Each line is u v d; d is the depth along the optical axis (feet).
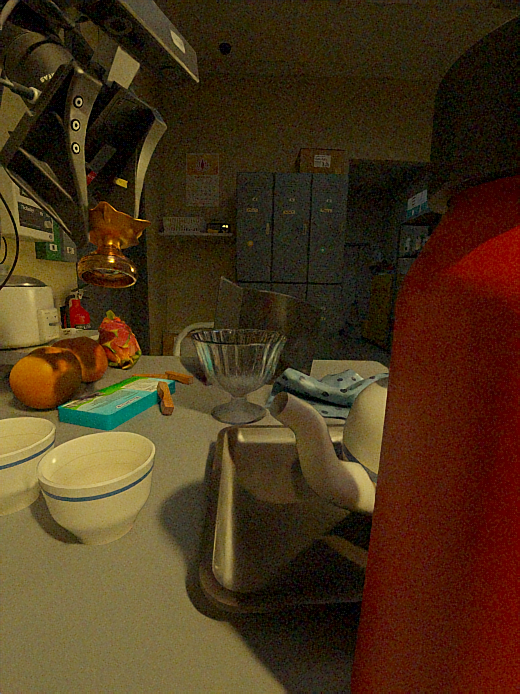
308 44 7.746
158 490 0.851
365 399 0.699
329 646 0.478
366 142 9.318
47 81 0.785
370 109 9.141
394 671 0.299
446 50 7.711
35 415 1.304
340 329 20.989
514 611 0.220
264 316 1.707
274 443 1.083
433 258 0.261
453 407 0.235
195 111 9.221
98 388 1.665
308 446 0.562
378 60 8.221
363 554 0.643
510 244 0.208
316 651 0.470
